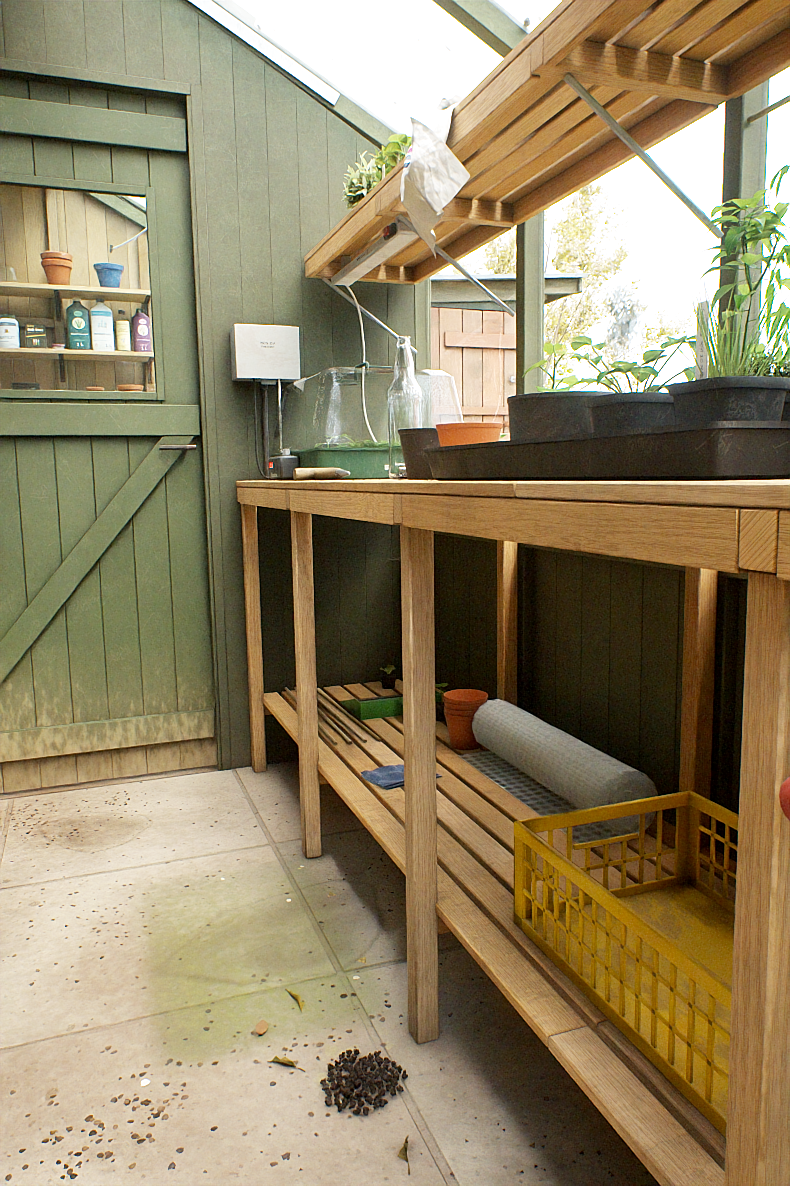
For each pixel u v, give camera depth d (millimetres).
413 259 2518
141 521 2512
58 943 1672
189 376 2510
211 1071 1304
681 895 1333
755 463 666
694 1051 893
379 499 1329
